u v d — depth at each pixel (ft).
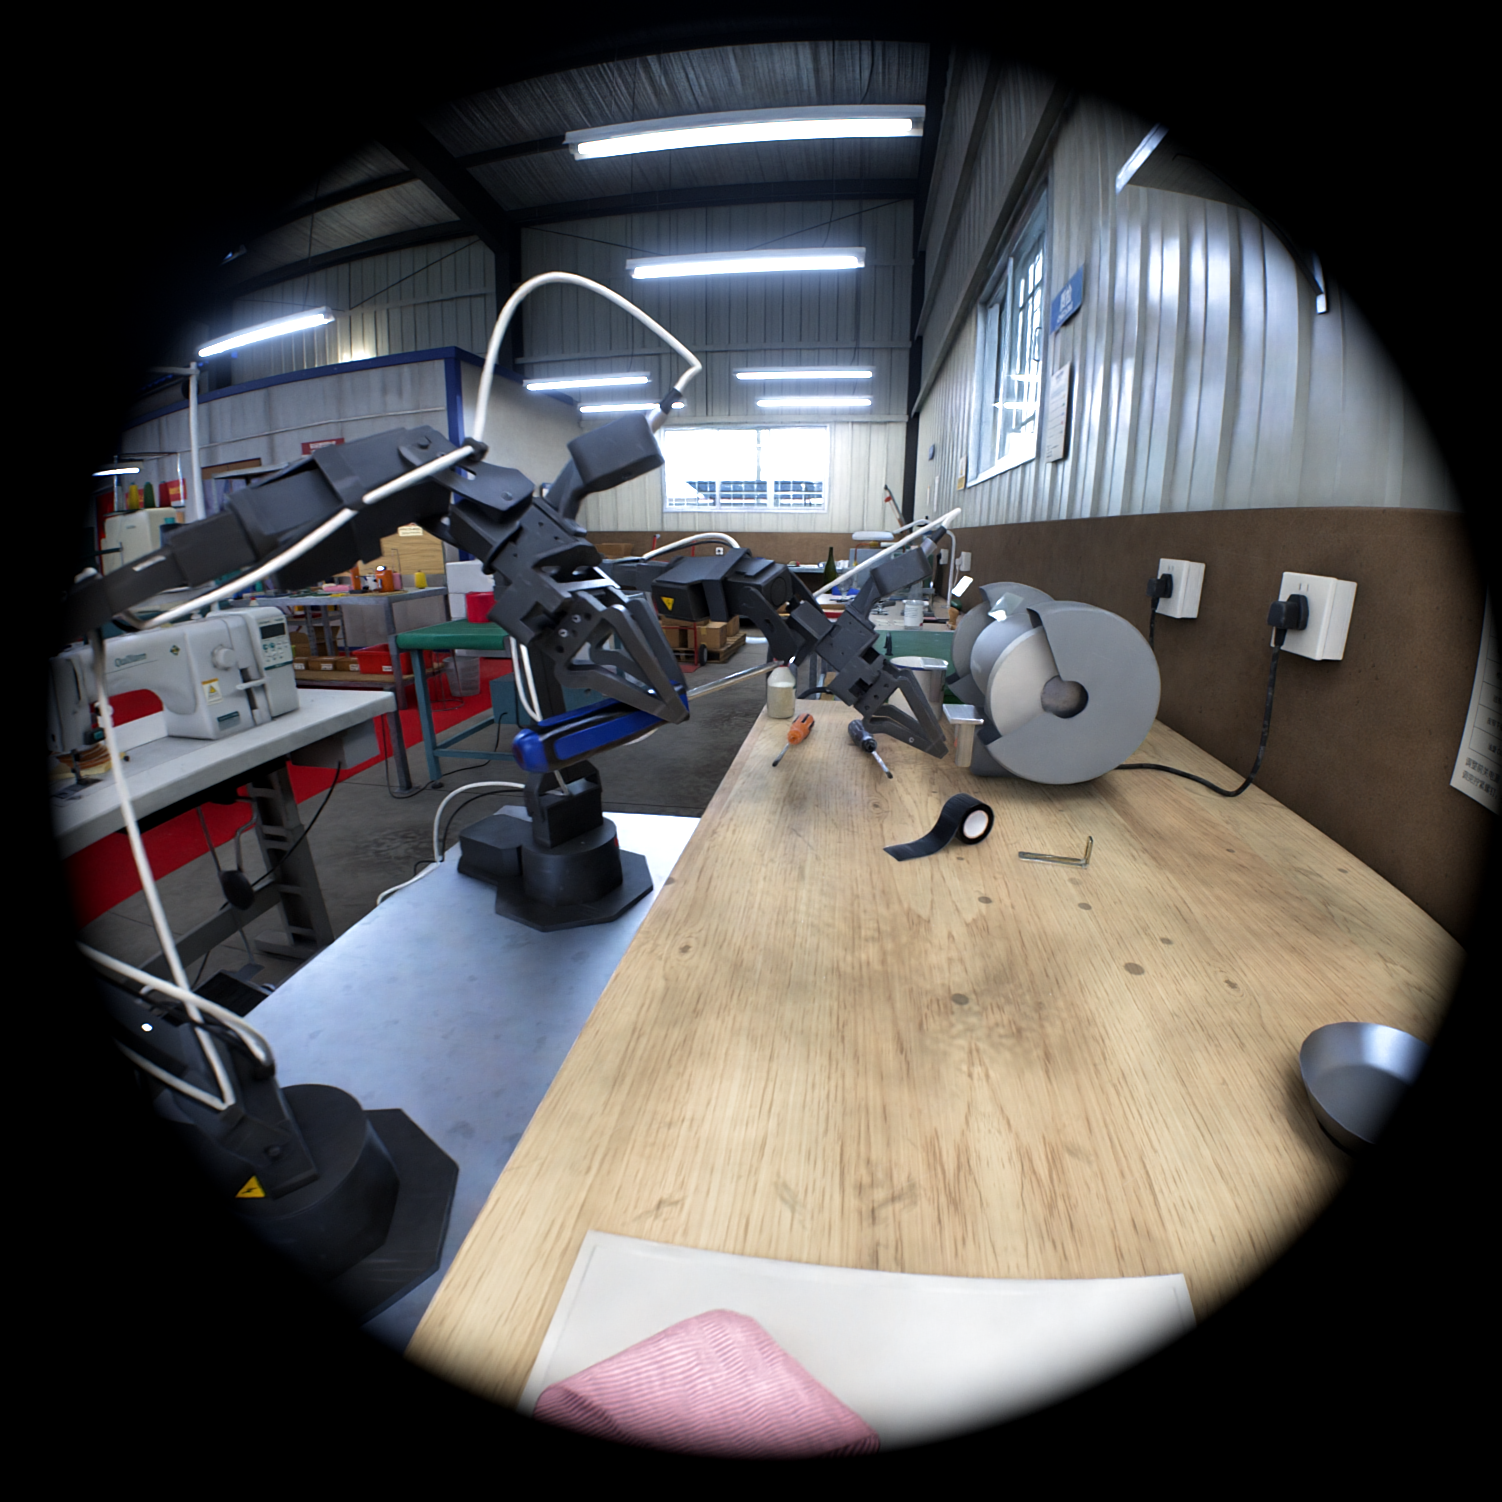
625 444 1.118
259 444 19.239
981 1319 0.683
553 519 1.179
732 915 1.565
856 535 10.079
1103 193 4.974
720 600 1.842
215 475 15.068
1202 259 3.455
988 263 10.216
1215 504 3.501
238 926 4.585
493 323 25.912
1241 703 2.575
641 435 1.120
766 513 27.073
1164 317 4.083
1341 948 1.377
